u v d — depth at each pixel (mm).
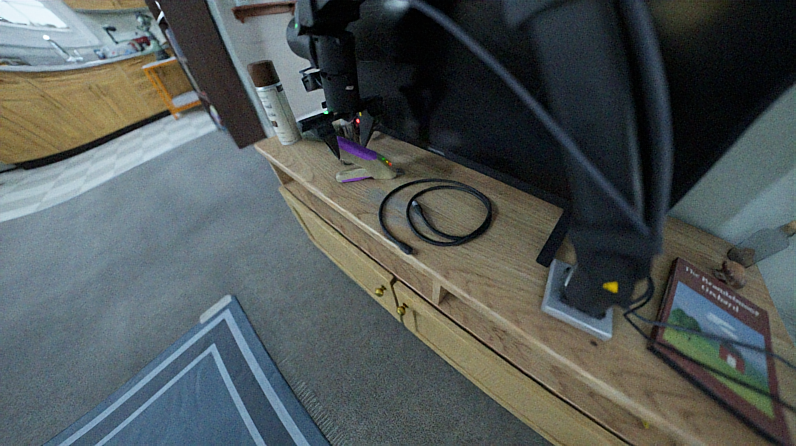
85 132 2022
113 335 690
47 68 1664
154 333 715
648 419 189
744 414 162
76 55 1963
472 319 413
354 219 393
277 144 607
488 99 302
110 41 2117
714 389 179
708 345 210
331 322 781
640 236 146
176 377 615
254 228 1117
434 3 268
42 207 1314
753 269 288
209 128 2204
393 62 371
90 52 2032
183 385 601
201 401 576
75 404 534
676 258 303
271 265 954
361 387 639
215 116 1860
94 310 755
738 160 282
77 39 1932
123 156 1890
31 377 582
